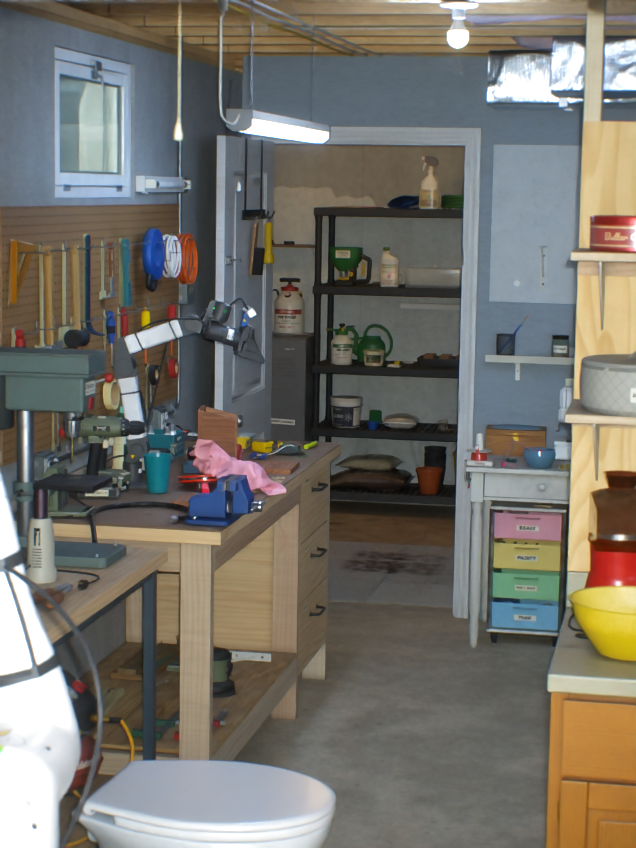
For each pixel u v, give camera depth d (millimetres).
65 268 5560
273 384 10338
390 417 10345
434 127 7647
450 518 10275
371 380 10676
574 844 3627
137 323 6329
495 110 7589
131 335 5675
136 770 4167
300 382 10306
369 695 6646
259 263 7382
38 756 2407
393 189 10512
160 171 6616
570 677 3561
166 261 6656
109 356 6031
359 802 5482
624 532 4017
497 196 7618
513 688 6771
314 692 6673
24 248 5171
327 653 7238
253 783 4090
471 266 7676
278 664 6132
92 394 4787
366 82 7680
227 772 4164
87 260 5725
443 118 7635
